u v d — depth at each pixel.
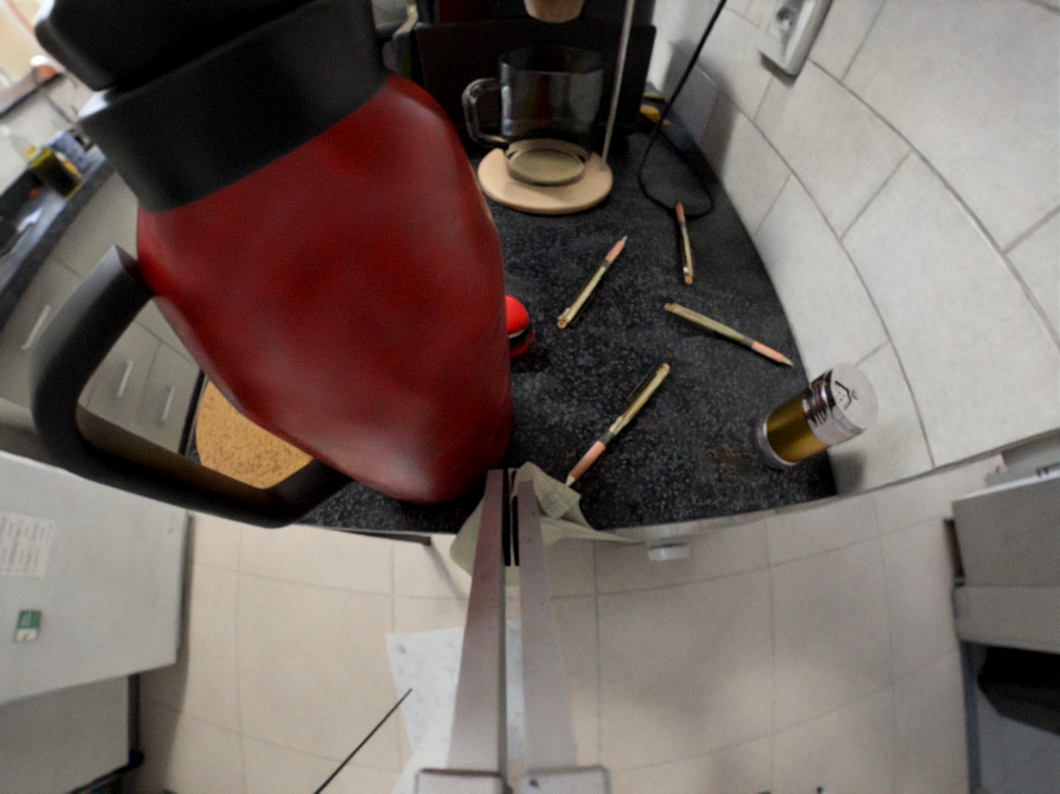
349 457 0.122
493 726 0.054
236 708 0.811
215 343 0.066
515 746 0.821
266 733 0.789
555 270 0.334
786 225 0.299
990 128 0.089
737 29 0.274
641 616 0.990
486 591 0.085
